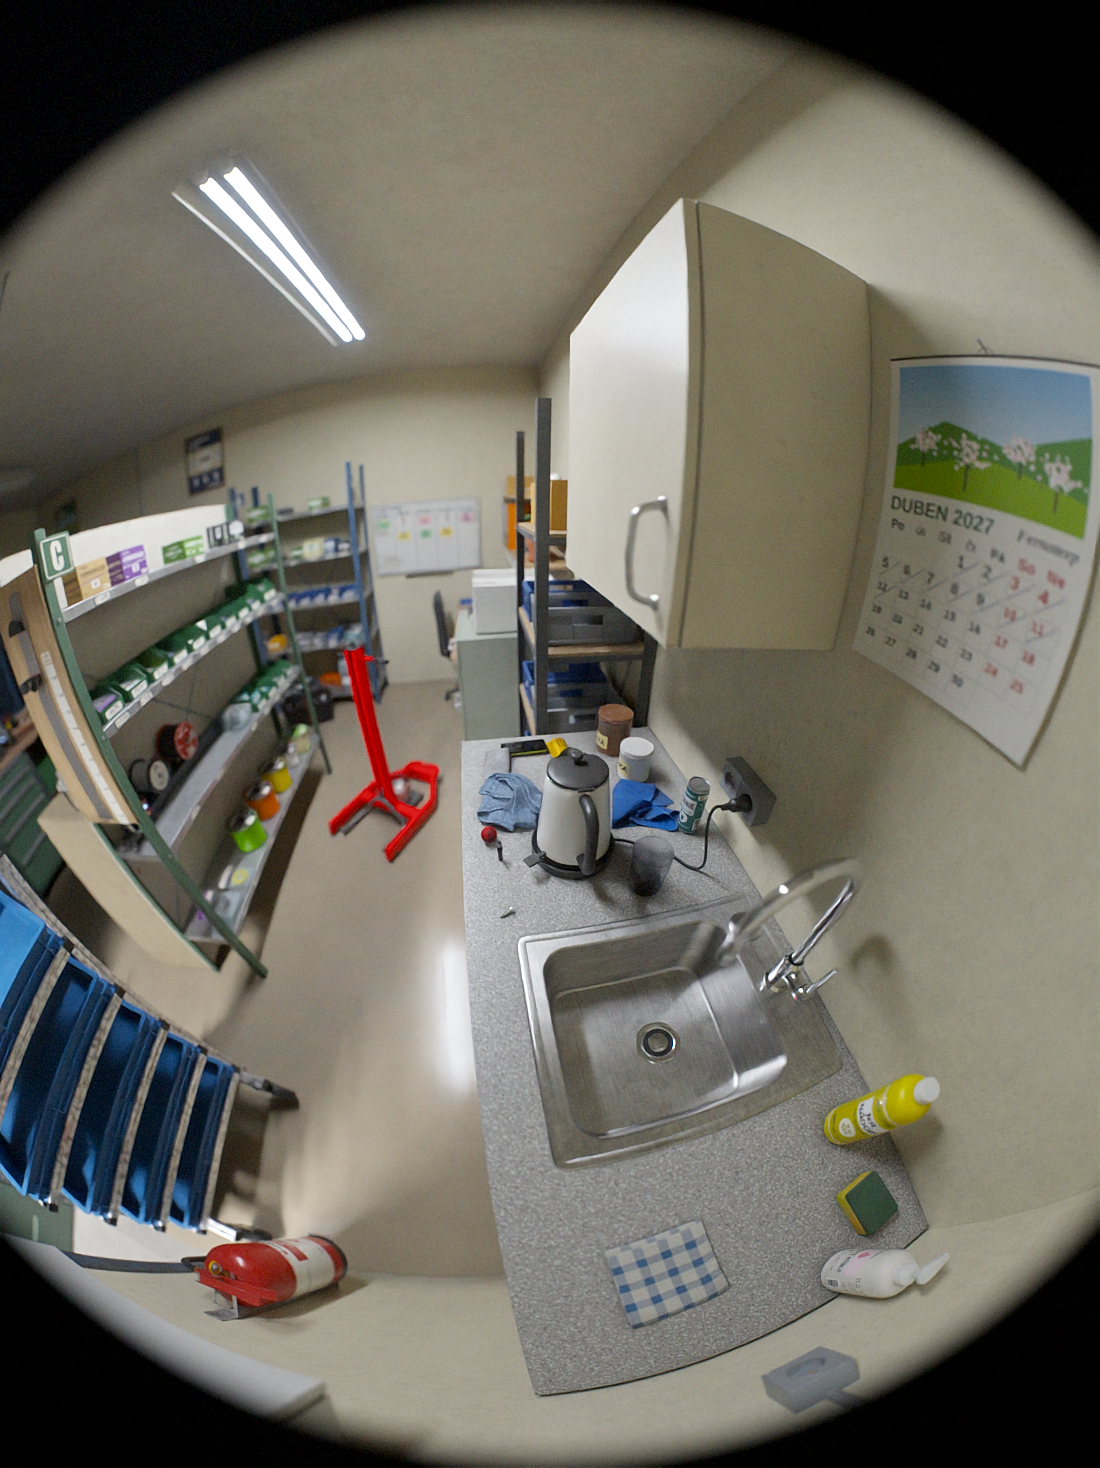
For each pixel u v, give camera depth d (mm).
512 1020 557
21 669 482
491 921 721
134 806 788
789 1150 327
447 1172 790
